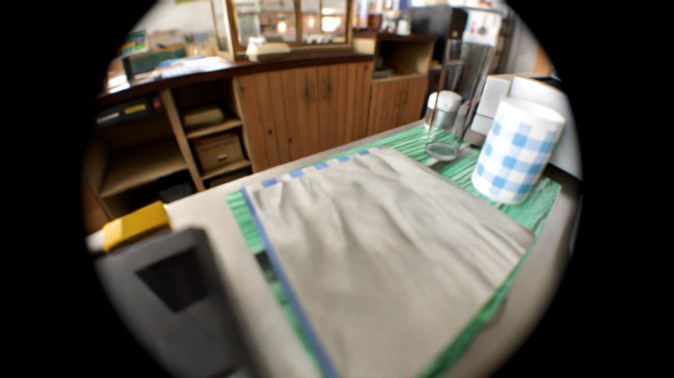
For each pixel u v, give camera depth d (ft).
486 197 0.831
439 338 0.432
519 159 0.688
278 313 0.493
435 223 0.707
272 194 0.824
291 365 0.406
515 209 0.772
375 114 5.895
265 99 3.970
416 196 0.819
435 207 0.770
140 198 4.767
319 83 4.453
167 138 4.734
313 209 0.759
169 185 4.525
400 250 0.622
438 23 6.213
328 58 4.273
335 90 4.765
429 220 0.718
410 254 0.611
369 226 0.697
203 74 3.168
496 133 0.739
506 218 0.721
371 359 0.404
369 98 5.471
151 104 2.993
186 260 0.362
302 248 0.627
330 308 0.491
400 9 18.038
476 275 0.549
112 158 4.036
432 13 6.221
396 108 6.278
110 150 4.115
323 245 0.636
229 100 4.352
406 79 6.018
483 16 9.416
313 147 5.191
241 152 4.440
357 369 0.390
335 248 0.628
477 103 1.687
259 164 4.566
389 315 0.476
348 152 1.119
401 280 0.547
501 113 0.708
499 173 0.756
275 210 0.754
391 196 0.819
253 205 0.779
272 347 0.433
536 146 0.639
